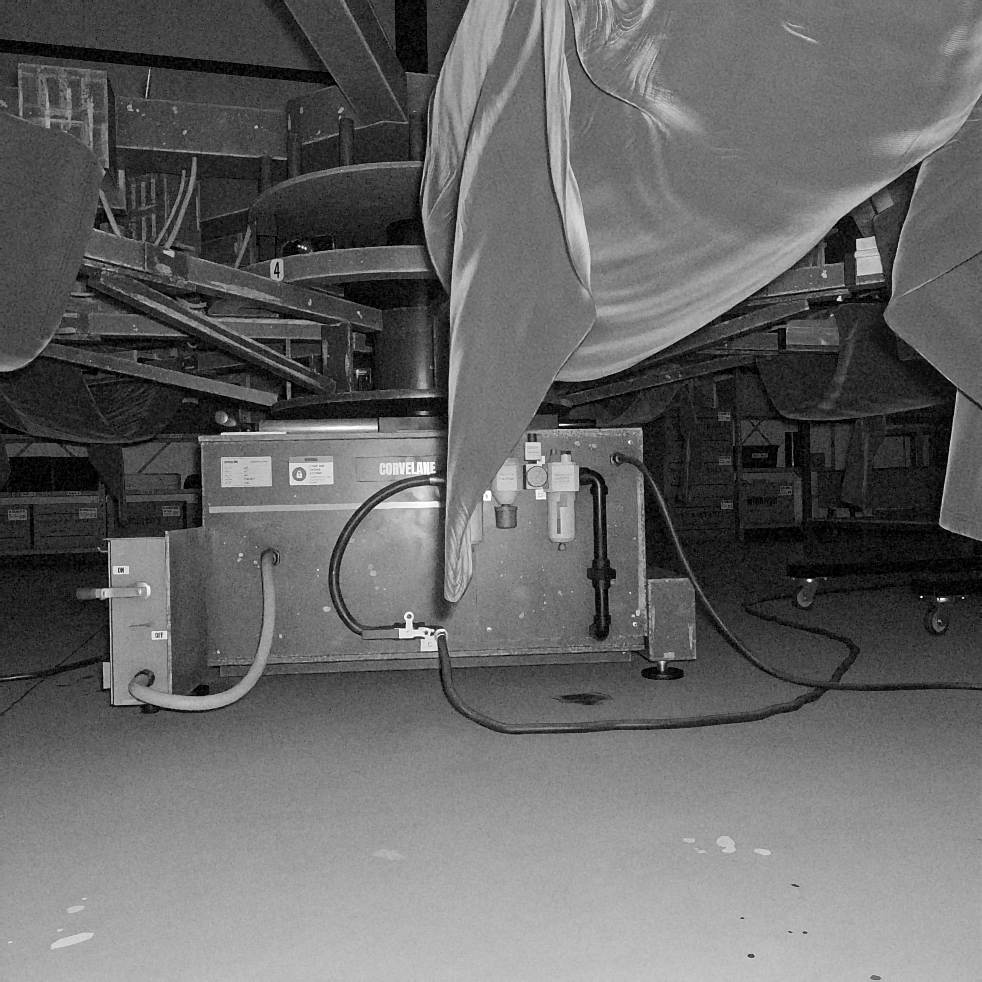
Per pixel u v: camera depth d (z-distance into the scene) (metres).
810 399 2.736
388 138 2.034
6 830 1.093
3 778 1.303
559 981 0.725
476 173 0.749
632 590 1.844
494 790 1.199
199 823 1.101
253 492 1.793
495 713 1.624
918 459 7.284
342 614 1.740
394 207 2.131
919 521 4.258
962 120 0.698
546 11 0.627
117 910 0.870
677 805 1.125
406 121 1.951
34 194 1.182
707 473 7.089
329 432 1.955
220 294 1.705
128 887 0.922
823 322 2.562
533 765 1.306
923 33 0.627
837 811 1.091
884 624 2.569
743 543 6.658
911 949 0.762
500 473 1.740
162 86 6.498
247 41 6.660
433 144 1.099
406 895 0.888
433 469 1.817
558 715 1.599
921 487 6.421
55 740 1.508
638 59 0.677
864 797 1.138
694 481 3.506
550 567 1.832
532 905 0.860
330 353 2.005
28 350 1.282
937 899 0.853
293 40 6.749
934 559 3.007
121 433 2.998
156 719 1.639
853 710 1.585
